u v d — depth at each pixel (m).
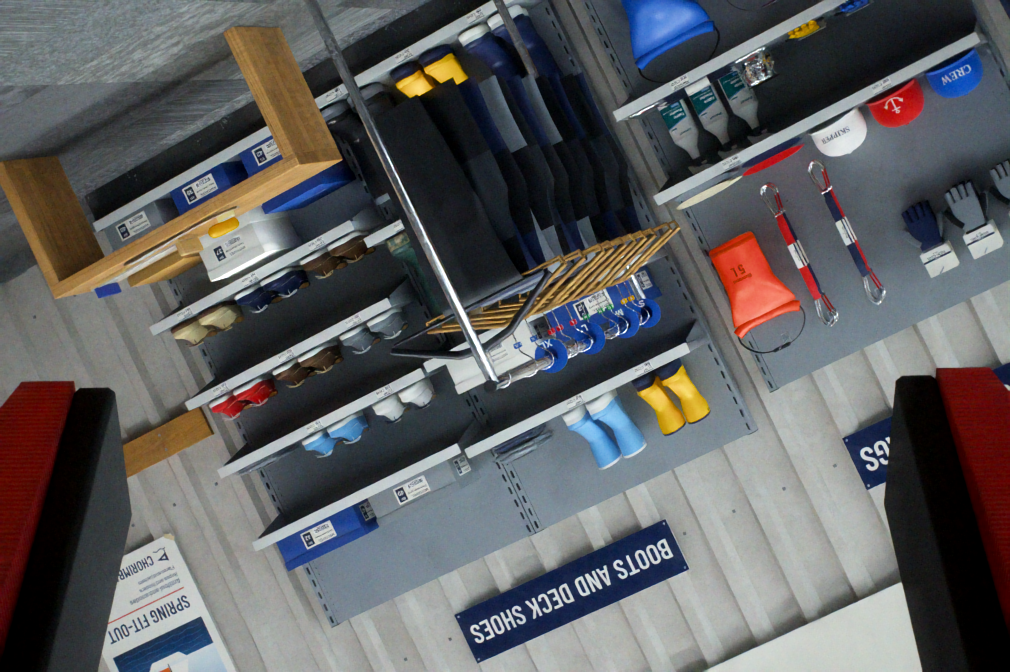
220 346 8.365
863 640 7.764
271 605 8.528
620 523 8.061
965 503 0.101
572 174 5.853
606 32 7.769
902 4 7.449
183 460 8.543
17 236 8.264
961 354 7.616
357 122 7.871
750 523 7.914
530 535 8.074
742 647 7.977
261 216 7.983
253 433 8.367
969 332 7.599
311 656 8.502
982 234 7.318
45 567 0.098
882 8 7.471
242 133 7.886
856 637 7.772
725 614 7.982
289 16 6.797
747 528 7.919
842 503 7.804
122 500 0.111
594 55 7.863
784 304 7.555
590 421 7.749
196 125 7.806
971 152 7.438
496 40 7.754
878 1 7.472
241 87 7.525
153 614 8.647
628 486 7.943
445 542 8.183
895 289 7.570
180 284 8.385
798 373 7.707
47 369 8.701
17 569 0.097
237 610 8.574
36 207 6.913
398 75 7.676
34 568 0.098
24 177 6.928
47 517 0.101
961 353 7.616
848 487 7.791
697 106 7.595
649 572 8.008
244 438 8.399
